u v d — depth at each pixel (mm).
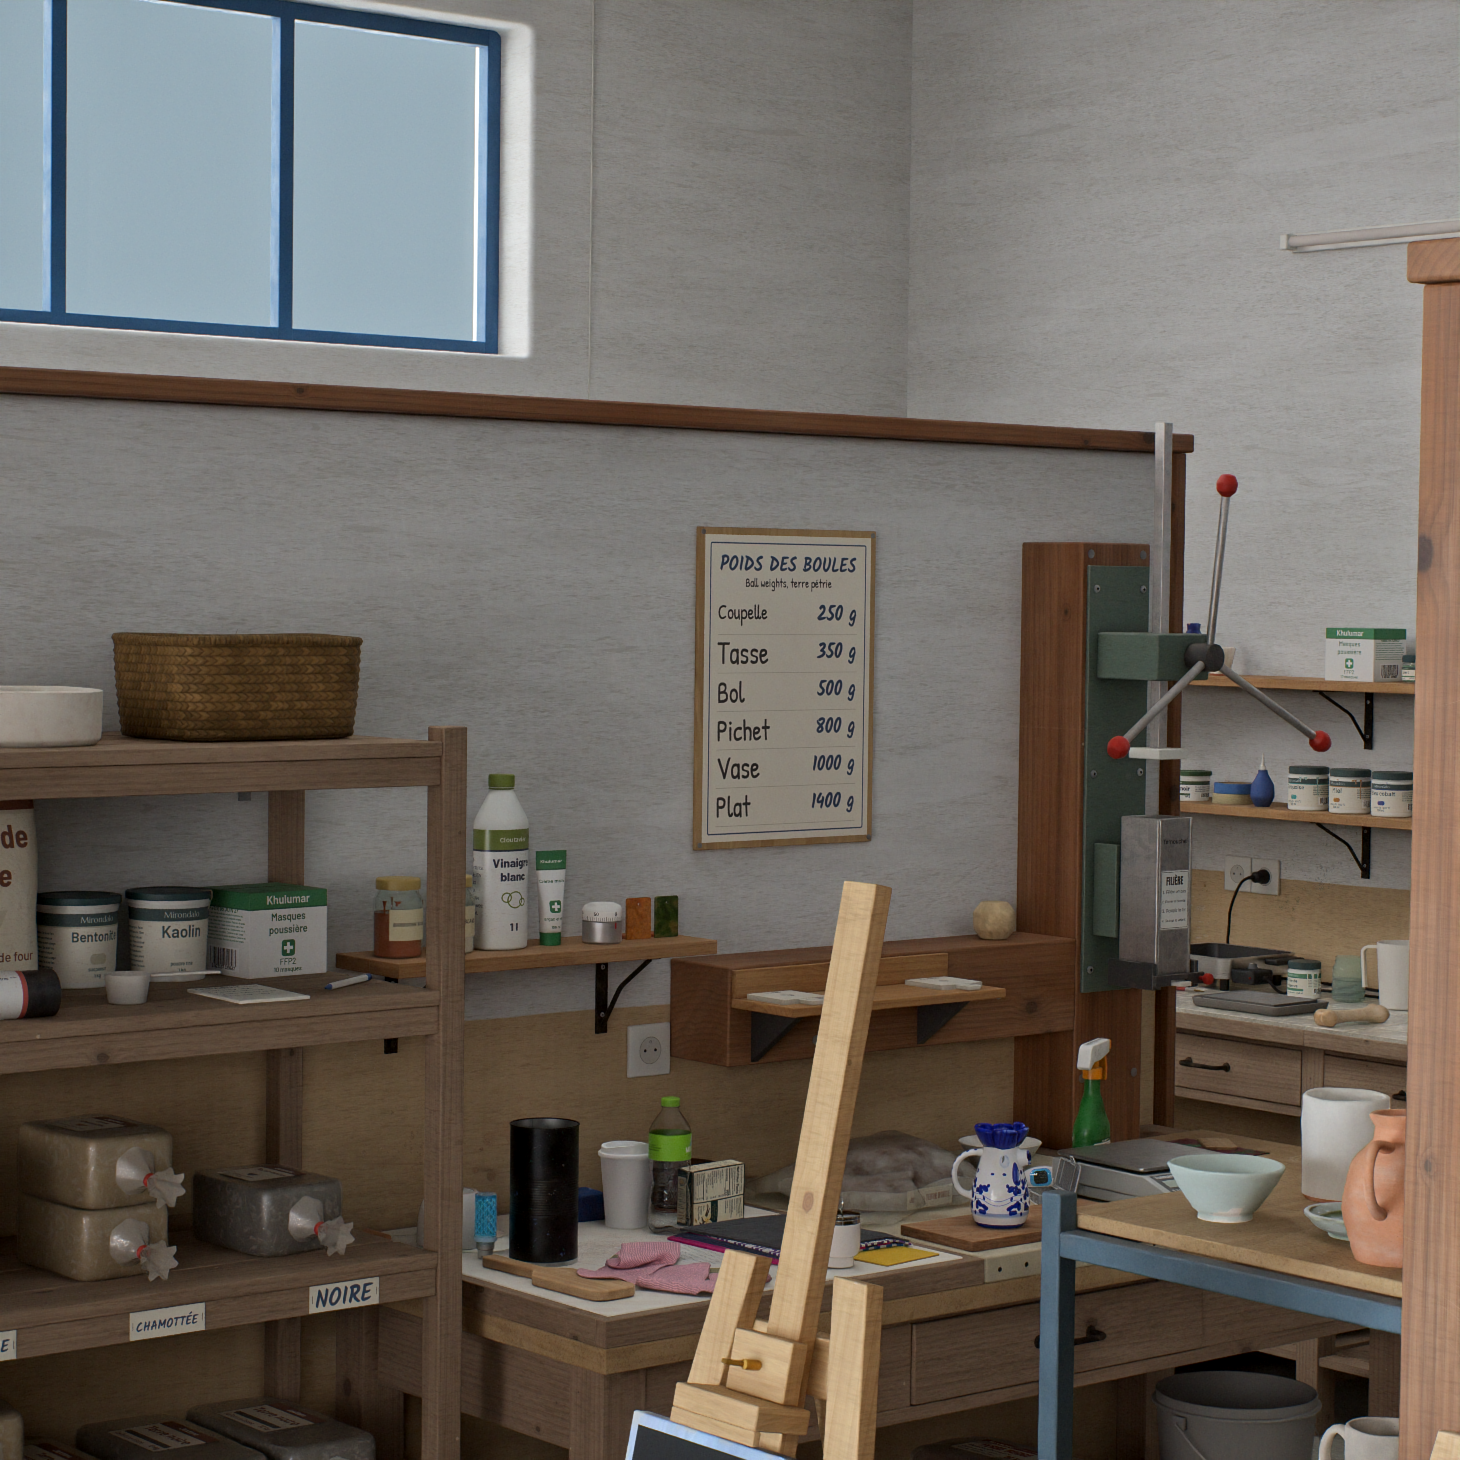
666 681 5322
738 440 5398
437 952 4522
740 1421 2619
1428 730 2707
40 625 4609
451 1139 4537
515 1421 4642
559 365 8126
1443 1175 2703
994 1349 4910
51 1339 4165
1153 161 8163
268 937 4639
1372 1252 2940
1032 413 8502
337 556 4915
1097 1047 5521
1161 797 6074
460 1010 4538
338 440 4908
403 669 4998
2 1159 4605
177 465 4737
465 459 5055
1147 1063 6078
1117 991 5802
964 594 5735
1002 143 8569
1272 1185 3130
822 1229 2685
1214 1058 7269
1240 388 7958
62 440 4619
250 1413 4703
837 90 8664
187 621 4757
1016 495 5805
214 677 4384
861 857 5607
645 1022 5323
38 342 7226
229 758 4291
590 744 5230
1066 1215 3165
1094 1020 5768
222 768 4289
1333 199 7728
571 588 5194
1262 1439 5451
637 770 5292
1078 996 5741
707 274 8412
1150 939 5653
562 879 5098
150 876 4736
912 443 5649
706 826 5374
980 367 8647
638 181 8259
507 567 5113
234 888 4683
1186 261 8085
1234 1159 3206
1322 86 7748
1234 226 7964
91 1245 4310
